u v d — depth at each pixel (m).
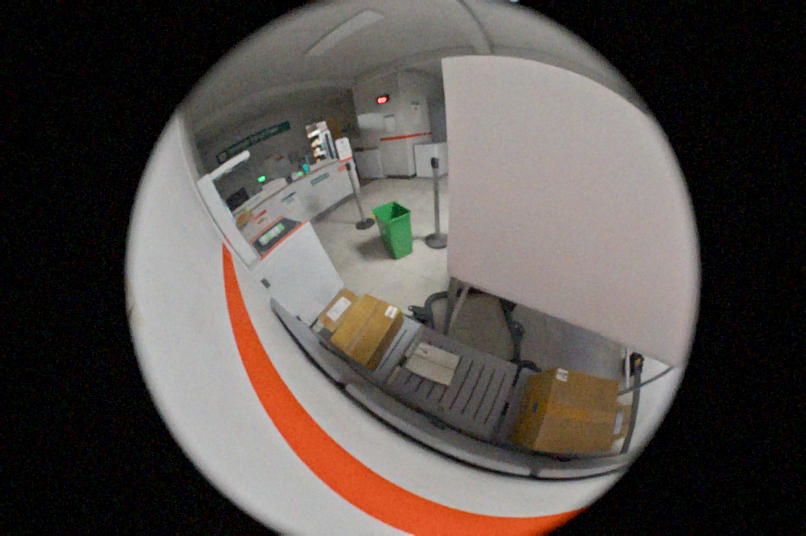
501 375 0.615
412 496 0.076
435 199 1.559
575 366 0.823
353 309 0.780
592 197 0.192
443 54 1.218
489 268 0.494
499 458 0.207
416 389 0.632
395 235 1.589
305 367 0.323
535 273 0.405
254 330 0.232
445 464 0.196
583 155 0.156
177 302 0.054
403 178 3.785
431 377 0.603
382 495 0.066
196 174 0.361
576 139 0.145
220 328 0.121
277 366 0.202
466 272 0.563
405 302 1.463
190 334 0.057
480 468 0.208
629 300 0.218
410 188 3.275
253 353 0.163
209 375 0.054
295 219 1.125
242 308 0.252
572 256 0.302
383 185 3.638
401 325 0.829
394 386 0.648
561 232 0.289
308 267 1.166
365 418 0.276
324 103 2.845
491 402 0.544
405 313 1.391
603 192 0.168
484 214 0.384
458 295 1.400
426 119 3.191
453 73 0.171
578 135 0.137
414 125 2.980
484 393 0.577
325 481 0.055
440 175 3.612
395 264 1.789
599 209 0.194
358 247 2.071
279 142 2.714
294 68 0.821
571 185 0.212
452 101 0.223
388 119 2.733
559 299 0.401
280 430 0.081
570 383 0.349
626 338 0.263
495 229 0.395
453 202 0.409
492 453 0.246
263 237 1.002
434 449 0.272
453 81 0.186
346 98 3.484
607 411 0.201
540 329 1.112
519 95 0.151
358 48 0.908
